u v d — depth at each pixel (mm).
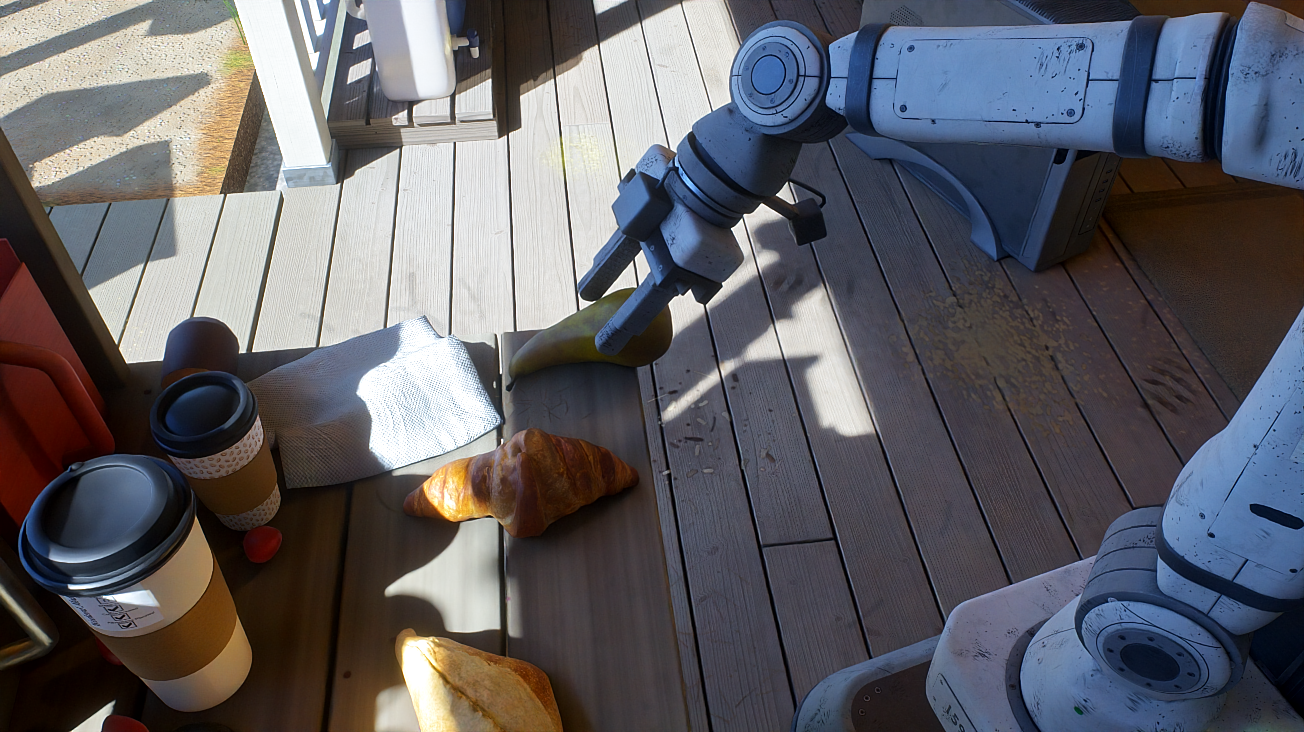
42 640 598
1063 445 1729
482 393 785
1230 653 721
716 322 1937
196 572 546
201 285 2020
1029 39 564
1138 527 785
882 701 1127
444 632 654
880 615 1507
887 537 1601
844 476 1684
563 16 2758
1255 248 2075
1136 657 753
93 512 515
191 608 552
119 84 2523
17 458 659
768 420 1768
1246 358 1861
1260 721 885
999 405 1791
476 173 2266
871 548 1587
